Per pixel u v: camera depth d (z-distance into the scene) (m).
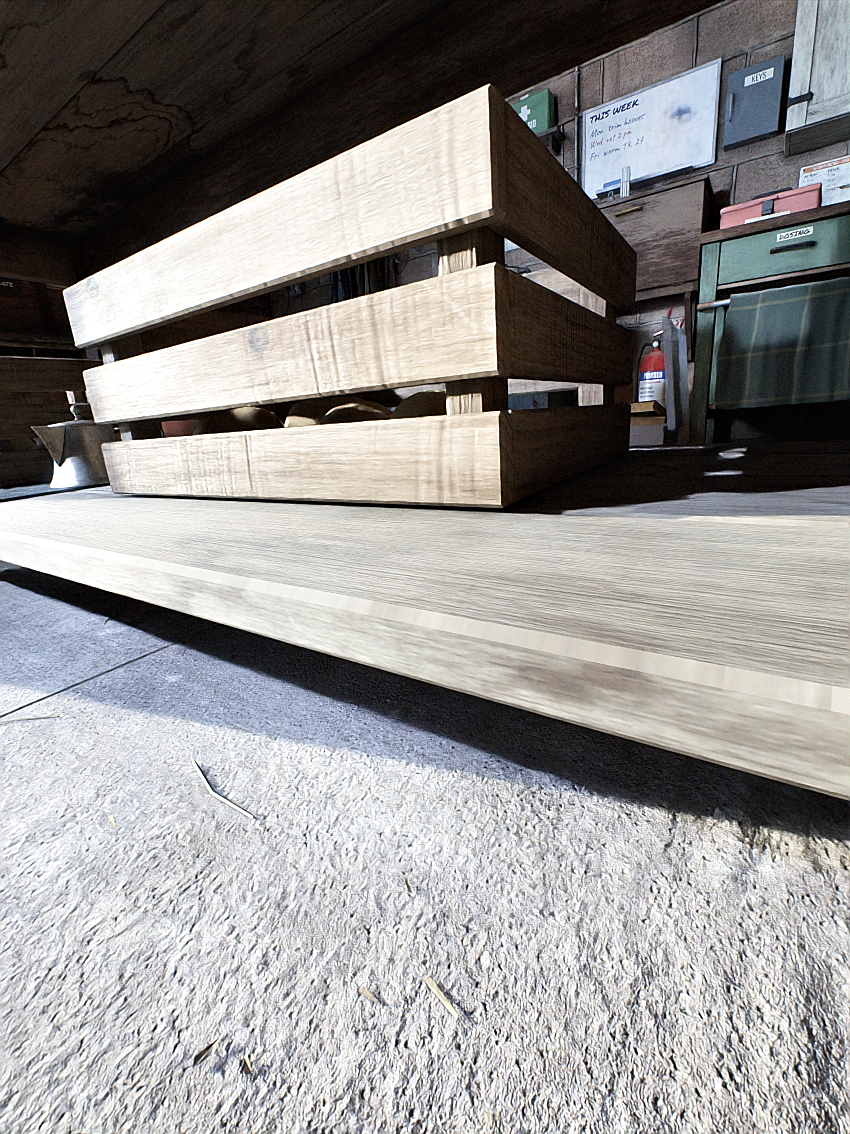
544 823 0.330
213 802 0.371
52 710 0.518
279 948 0.262
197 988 0.245
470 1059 0.210
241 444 0.318
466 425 0.227
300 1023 0.227
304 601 0.145
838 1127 0.180
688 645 0.096
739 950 0.244
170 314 0.321
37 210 0.981
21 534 0.281
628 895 0.276
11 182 0.869
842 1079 0.193
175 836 0.341
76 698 0.539
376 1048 0.216
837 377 1.705
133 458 0.396
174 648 0.649
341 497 0.283
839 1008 0.216
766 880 0.278
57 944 0.271
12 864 0.327
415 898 0.284
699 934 0.253
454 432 0.232
